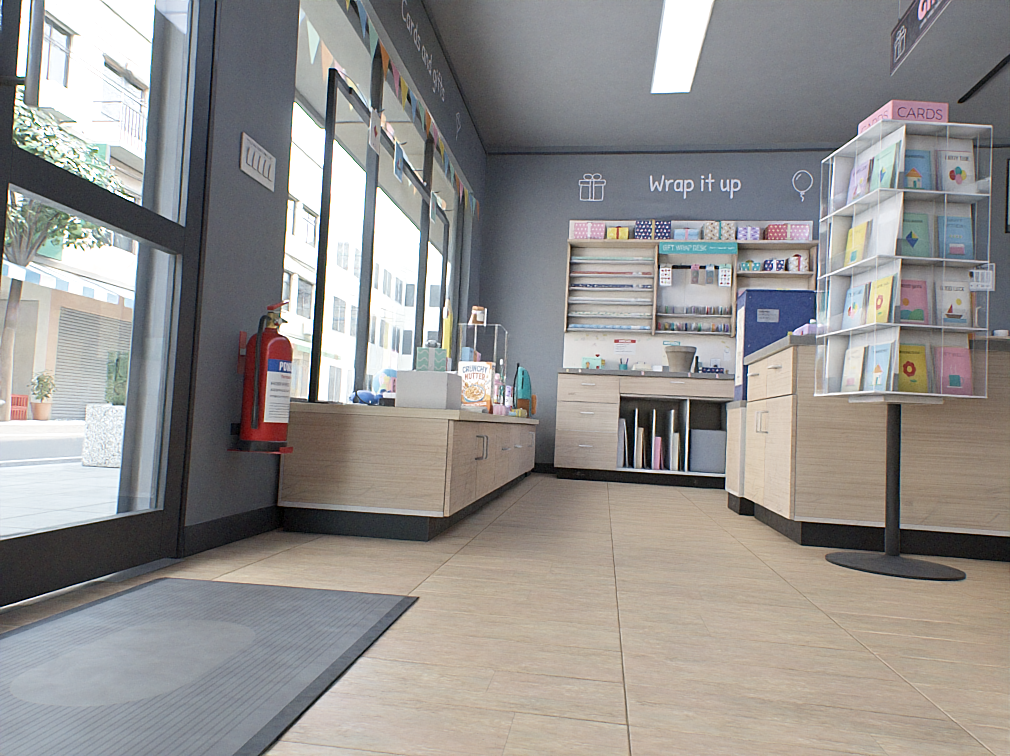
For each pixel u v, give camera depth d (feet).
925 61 15.688
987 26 14.347
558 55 16.020
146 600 5.086
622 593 6.051
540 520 10.366
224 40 7.024
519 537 8.728
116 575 5.836
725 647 4.693
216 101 6.915
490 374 13.044
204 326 6.842
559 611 5.360
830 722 3.568
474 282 20.416
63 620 4.556
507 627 4.872
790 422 9.400
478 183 20.411
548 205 21.077
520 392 17.163
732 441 13.133
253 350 7.280
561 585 6.231
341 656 4.087
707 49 15.506
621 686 3.884
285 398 7.393
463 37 15.478
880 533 9.168
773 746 3.253
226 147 7.115
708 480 18.067
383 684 3.739
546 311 20.880
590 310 20.588
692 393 17.975
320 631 4.530
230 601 5.145
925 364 7.818
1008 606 6.444
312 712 3.354
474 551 7.641
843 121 18.717
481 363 13.116
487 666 4.085
